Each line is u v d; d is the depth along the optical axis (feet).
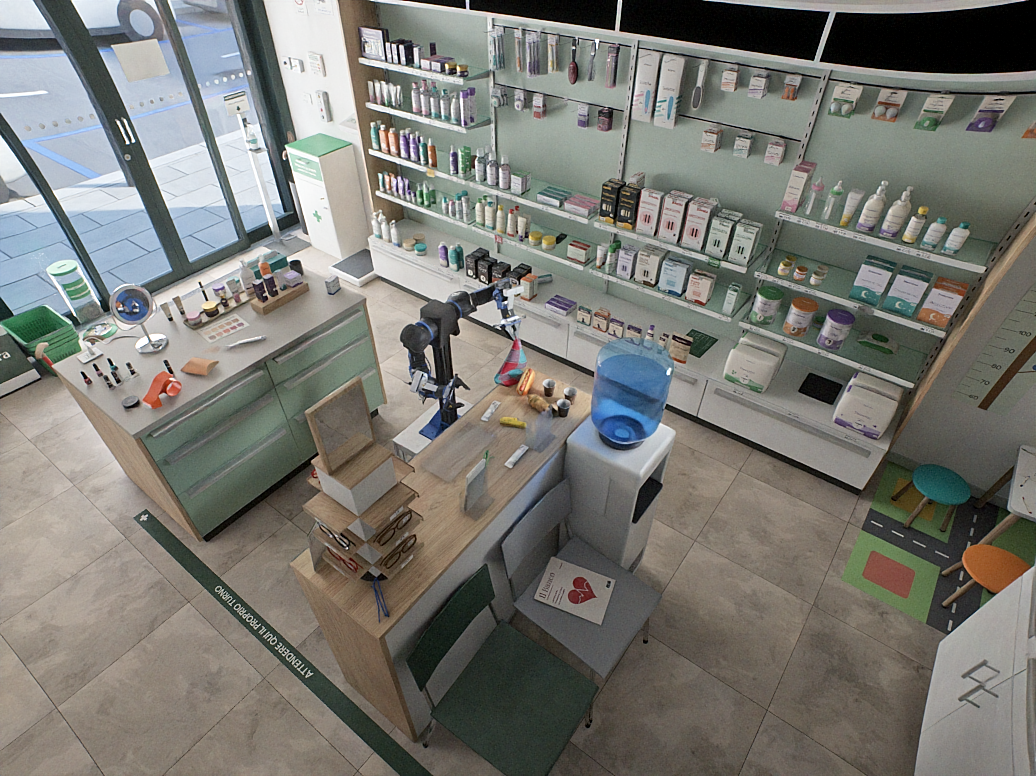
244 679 8.616
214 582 9.766
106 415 8.570
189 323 10.010
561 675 7.160
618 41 10.211
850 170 9.143
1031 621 6.265
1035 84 7.619
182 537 10.414
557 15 9.982
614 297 13.295
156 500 10.356
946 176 8.460
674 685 8.481
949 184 8.490
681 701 8.320
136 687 8.544
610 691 8.433
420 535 6.684
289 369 9.903
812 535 10.277
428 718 7.998
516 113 12.274
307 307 10.341
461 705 6.941
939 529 10.302
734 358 10.766
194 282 16.534
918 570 9.741
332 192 16.090
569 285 13.689
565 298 13.039
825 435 10.321
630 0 9.149
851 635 8.967
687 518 10.562
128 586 9.725
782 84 9.061
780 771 7.662
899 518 10.497
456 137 13.604
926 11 7.301
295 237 18.332
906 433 10.991
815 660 8.702
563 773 7.690
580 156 11.912
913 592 9.457
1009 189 8.175
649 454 7.400
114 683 8.591
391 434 12.163
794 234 10.208
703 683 8.494
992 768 6.069
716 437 11.993
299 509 10.818
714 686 8.461
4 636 9.170
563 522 8.798
